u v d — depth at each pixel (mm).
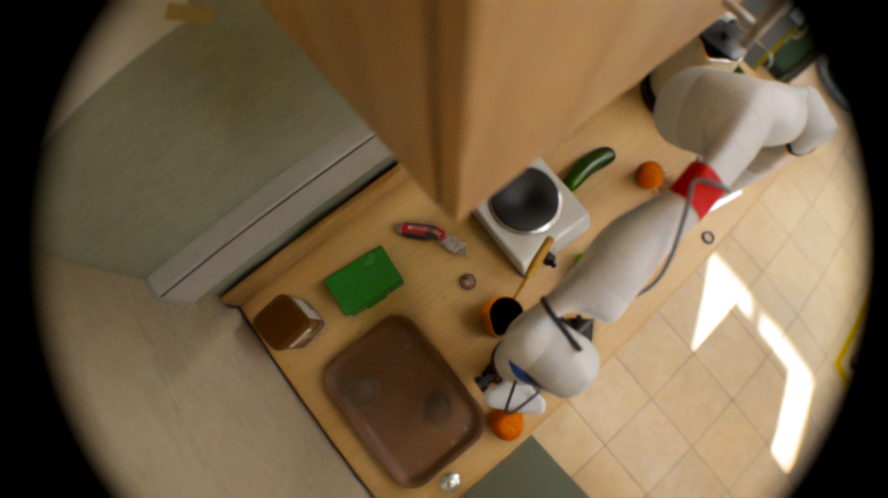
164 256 521
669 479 1483
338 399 707
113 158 343
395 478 670
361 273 721
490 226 755
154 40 284
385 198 826
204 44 325
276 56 396
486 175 220
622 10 152
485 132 163
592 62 183
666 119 373
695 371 1598
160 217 457
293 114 488
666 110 369
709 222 822
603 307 364
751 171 690
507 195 756
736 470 1485
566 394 382
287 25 284
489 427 713
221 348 604
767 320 1656
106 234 408
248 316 759
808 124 534
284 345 635
